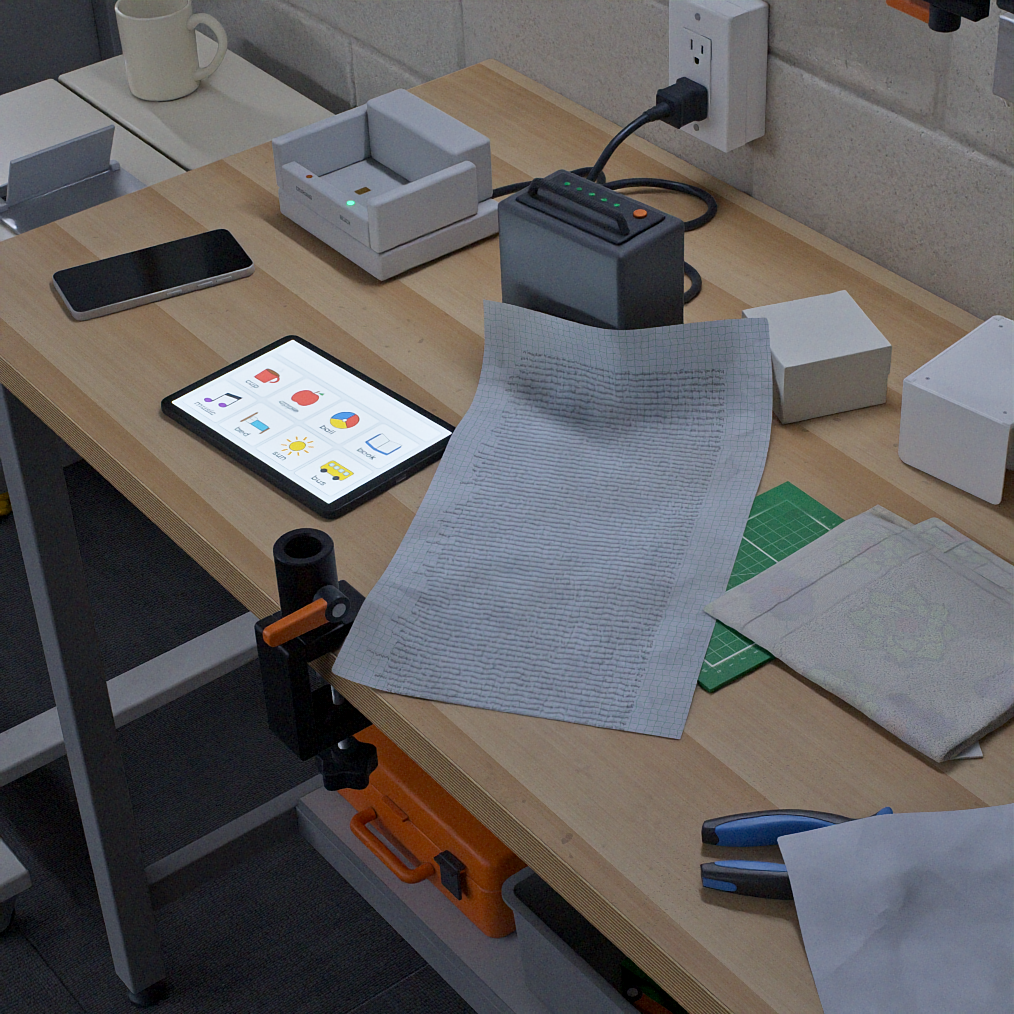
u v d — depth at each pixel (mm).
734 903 1200
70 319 1717
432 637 1387
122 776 2104
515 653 1373
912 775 1273
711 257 1753
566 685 1348
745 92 1744
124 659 2740
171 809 2523
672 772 1284
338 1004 2282
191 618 2799
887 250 1720
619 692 1341
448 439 1551
